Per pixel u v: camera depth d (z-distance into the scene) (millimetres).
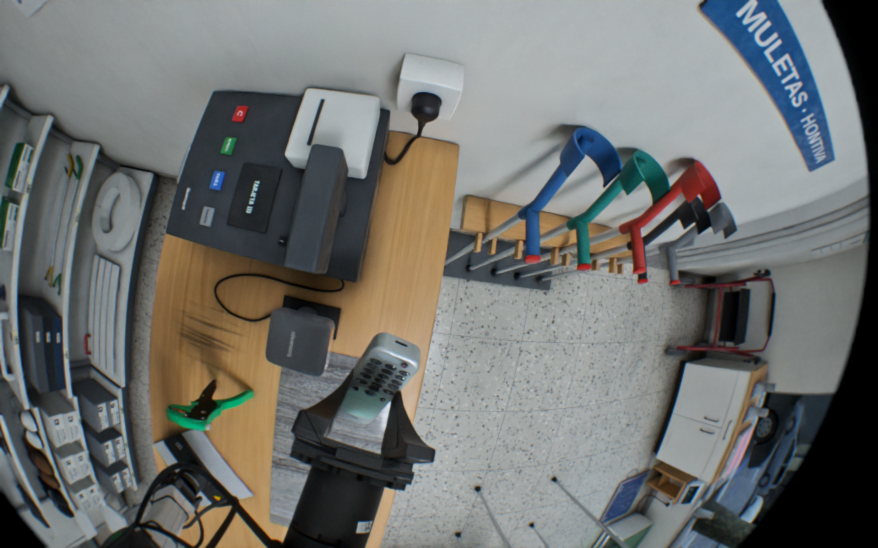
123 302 1160
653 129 340
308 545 101
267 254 406
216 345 462
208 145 436
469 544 1046
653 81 254
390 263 511
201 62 401
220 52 377
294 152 387
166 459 379
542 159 551
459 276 1409
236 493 380
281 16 304
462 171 705
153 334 453
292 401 449
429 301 500
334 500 130
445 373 1319
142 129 738
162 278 480
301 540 104
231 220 409
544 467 1193
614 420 1254
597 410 1274
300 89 472
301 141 390
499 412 1278
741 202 390
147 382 1187
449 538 1064
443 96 360
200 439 405
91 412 783
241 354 463
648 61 231
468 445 1233
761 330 757
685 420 995
